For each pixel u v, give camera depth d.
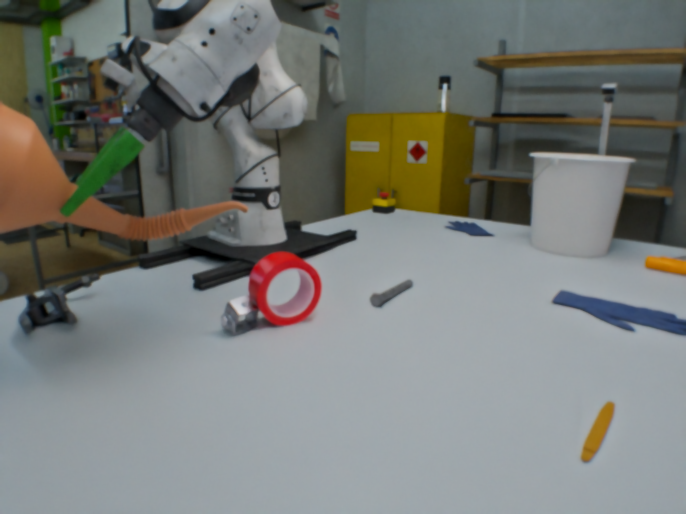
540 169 1.122
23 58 5.628
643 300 0.793
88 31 5.015
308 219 2.541
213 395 0.493
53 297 0.651
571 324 0.690
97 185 0.465
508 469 0.380
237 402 0.481
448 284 0.882
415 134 2.130
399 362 0.574
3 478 0.347
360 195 2.421
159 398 0.483
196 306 0.753
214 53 0.482
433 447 0.412
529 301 0.791
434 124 2.055
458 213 2.360
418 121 2.104
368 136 2.304
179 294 0.808
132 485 0.354
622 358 0.576
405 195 2.241
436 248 1.166
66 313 0.649
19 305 0.734
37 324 0.651
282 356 0.587
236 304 0.645
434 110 2.493
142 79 1.735
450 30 2.326
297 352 0.599
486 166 2.374
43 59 5.860
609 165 1.009
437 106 2.249
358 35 2.601
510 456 0.397
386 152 2.256
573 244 1.093
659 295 0.819
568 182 1.055
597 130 1.986
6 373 0.516
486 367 0.561
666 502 0.329
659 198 1.879
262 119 0.970
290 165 2.338
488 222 1.537
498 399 0.490
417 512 0.336
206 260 1.031
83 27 5.086
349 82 2.615
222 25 0.477
